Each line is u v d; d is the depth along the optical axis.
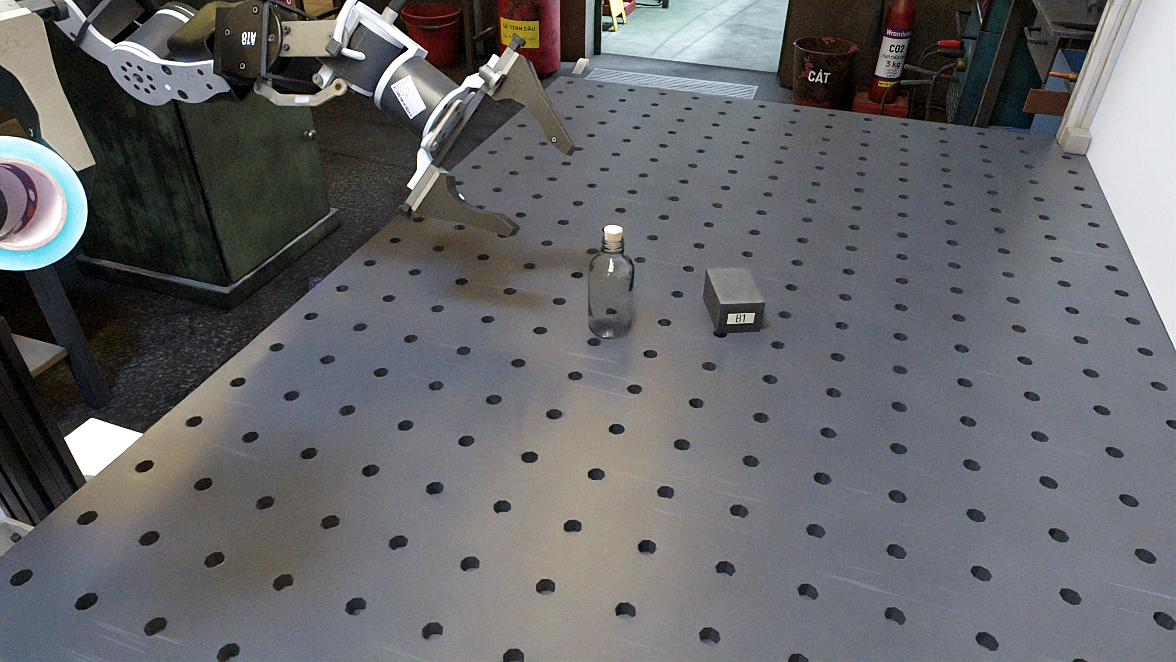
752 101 1.204
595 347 0.686
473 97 0.668
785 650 0.452
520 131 1.091
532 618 0.466
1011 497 0.550
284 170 2.256
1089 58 1.019
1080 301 0.757
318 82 0.645
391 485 0.551
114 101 1.896
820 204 0.919
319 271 2.334
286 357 0.668
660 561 0.501
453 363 0.665
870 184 0.966
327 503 0.537
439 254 0.813
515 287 0.763
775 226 0.873
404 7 4.197
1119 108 0.960
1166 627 0.478
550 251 0.821
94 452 1.053
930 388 0.646
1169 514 0.539
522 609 0.471
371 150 3.074
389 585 0.484
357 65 0.642
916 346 0.694
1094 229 0.878
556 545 0.511
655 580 0.490
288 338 0.691
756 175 0.983
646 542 0.517
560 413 0.619
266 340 0.688
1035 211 0.912
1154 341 0.705
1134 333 0.715
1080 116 1.057
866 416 0.617
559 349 0.683
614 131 1.096
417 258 0.806
